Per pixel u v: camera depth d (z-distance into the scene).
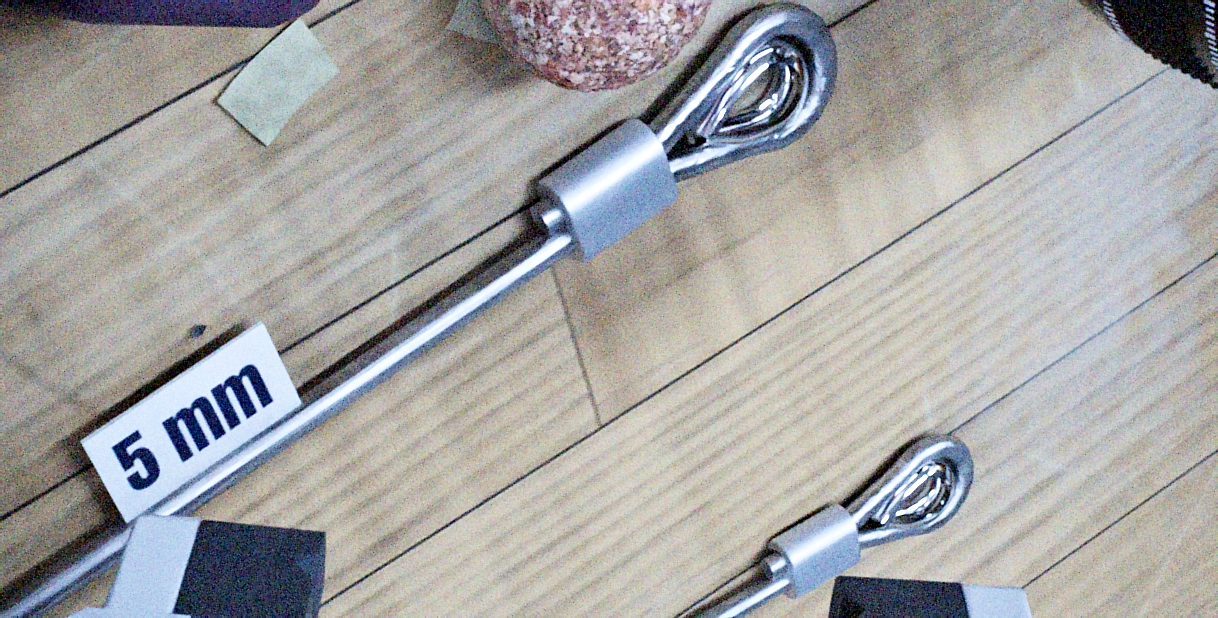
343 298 0.399
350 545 0.419
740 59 0.413
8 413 0.375
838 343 0.461
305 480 0.409
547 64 0.374
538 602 0.447
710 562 0.466
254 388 0.390
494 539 0.435
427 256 0.404
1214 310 0.515
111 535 0.386
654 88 0.416
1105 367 0.504
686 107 0.412
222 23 0.311
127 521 0.387
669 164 0.415
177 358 0.387
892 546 0.491
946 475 0.481
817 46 0.422
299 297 0.394
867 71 0.439
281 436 0.394
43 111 0.359
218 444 0.390
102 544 0.385
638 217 0.412
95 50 0.359
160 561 0.204
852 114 0.442
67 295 0.372
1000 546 0.508
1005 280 0.479
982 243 0.472
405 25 0.385
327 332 0.400
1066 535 0.518
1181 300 0.509
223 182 0.379
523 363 0.424
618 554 0.452
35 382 0.375
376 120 0.389
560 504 0.440
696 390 0.447
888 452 0.480
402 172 0.396
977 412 0.489
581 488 0.442
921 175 0.456
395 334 0.402
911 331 0.470
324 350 0.401
